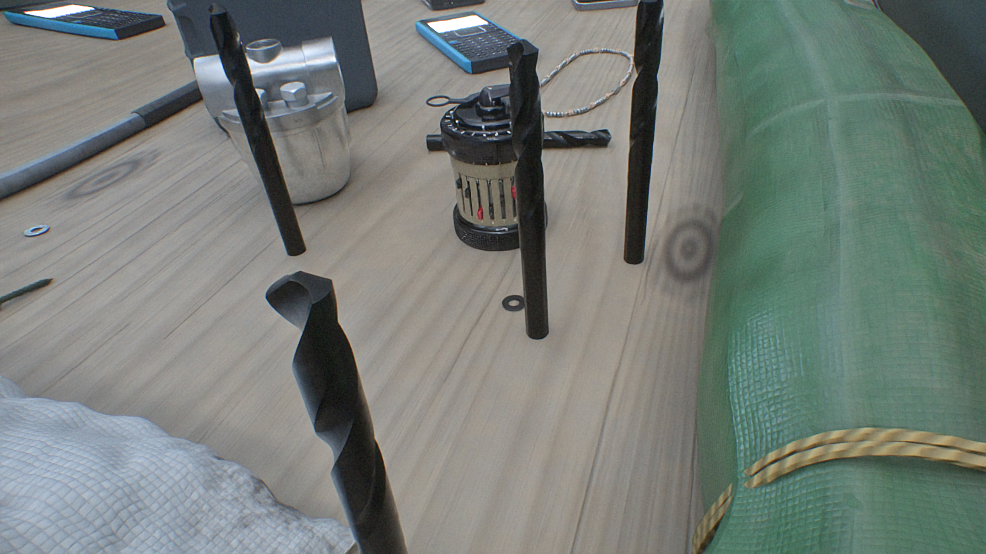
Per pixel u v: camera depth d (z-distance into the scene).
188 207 0.482
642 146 0.342
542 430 0.289
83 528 0.196
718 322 0.231
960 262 0.192
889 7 0.724
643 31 0.310
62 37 0.886
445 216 0.449
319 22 0.558
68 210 0.488
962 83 0.471
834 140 0.273
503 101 0.383
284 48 0.435
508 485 0.267
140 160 0.555
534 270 0.311
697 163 0.490
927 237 0.201
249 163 0.453
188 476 0.223
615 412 0.295
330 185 0.469
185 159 0.552
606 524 0.251
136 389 0.328
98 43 0.861
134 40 0.868
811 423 0.167
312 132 0.437
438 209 0.458
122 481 0.208
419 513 0.260
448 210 0.456
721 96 0.432
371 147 0.551
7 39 0.873
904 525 0.134
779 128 0.303
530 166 0.277
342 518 0.260
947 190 0.225
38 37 0.884
